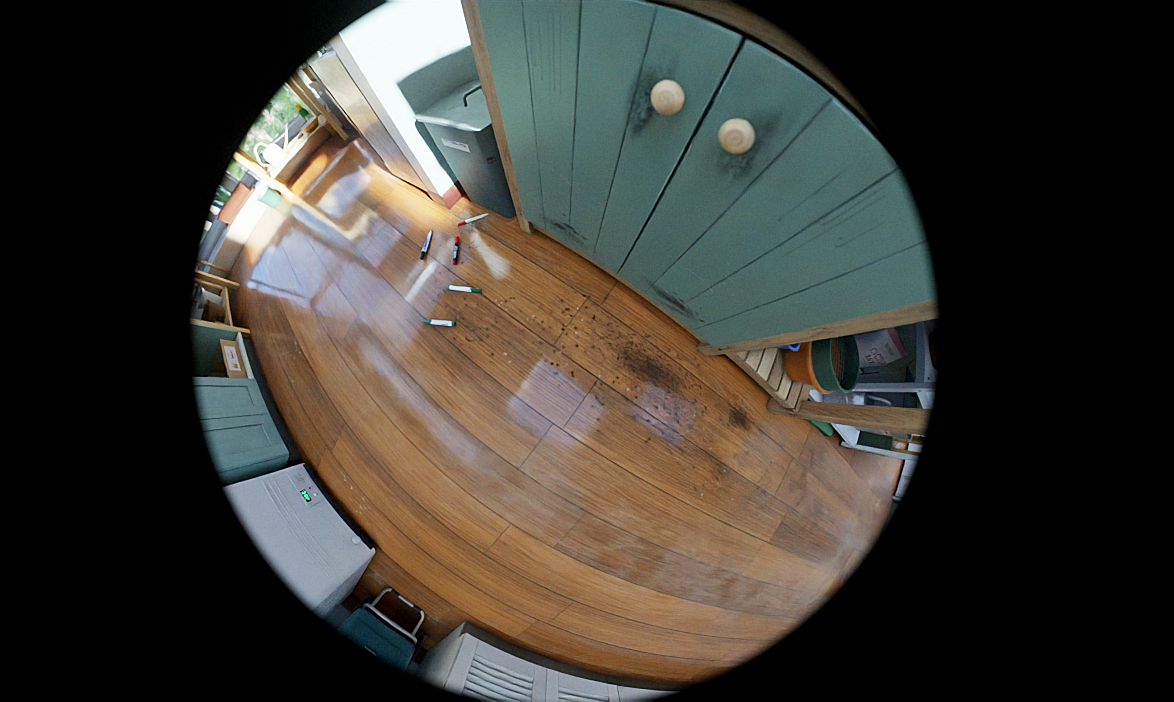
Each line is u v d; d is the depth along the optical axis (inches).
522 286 28.17
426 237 29.65
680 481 23.71
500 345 26.76
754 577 19.38
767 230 8.41
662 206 12.24
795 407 19.80
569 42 5.57
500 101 10.53
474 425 24.91
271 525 9.94
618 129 9.08
